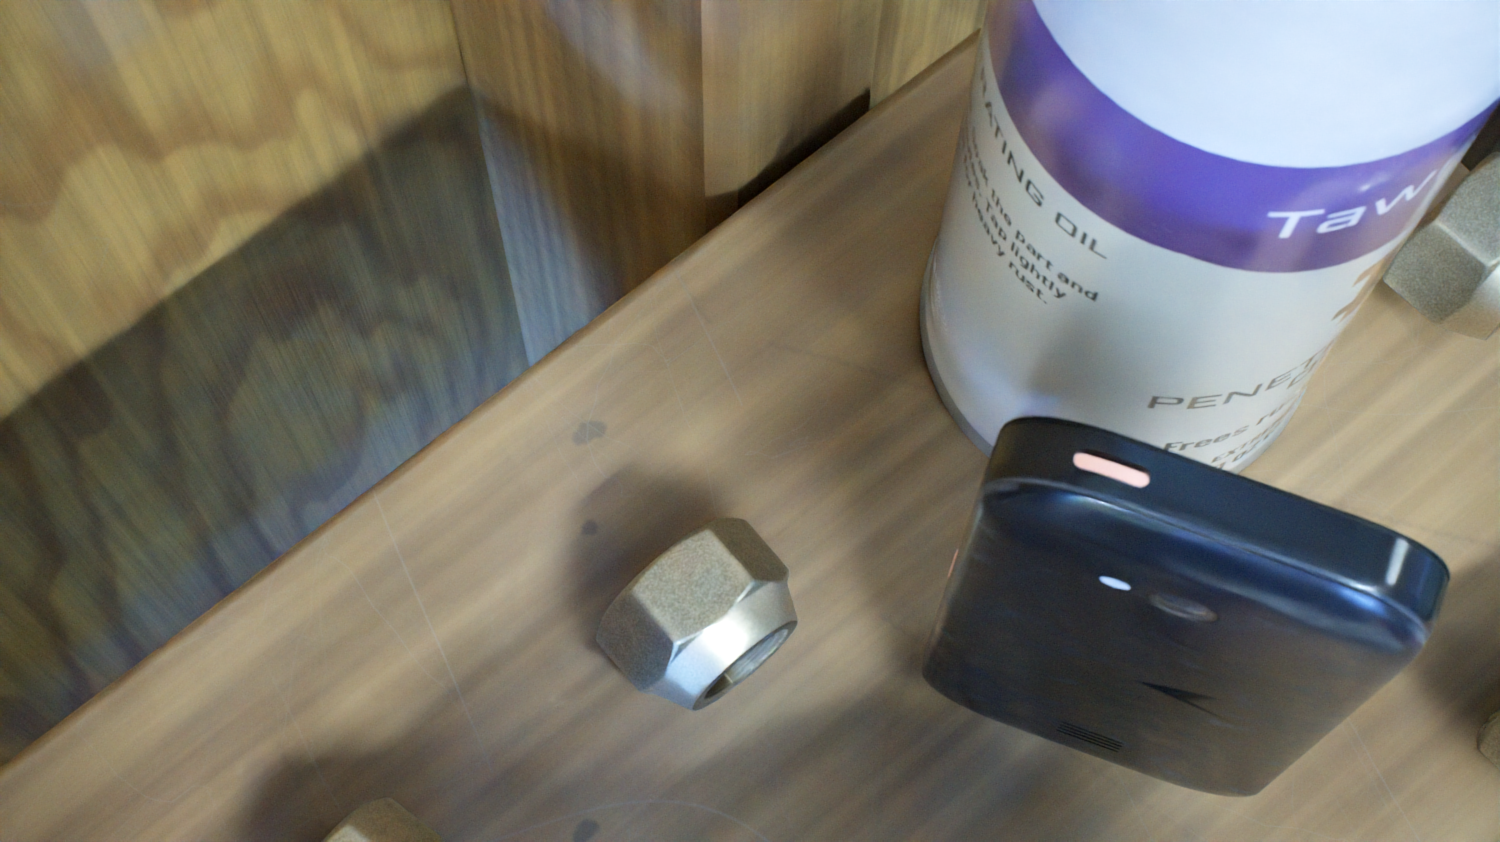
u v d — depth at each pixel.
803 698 0.443
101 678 0.756
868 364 0.459
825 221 0.467
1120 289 0.361
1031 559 0.340
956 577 0.366
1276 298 0.357
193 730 0.441
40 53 0.468
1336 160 0.310
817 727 0.442
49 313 0.551
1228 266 0.344
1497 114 1.108
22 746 0.757
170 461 0.660
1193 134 0.309
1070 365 0.396
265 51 0.523
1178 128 0.310
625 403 0.457
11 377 0.562
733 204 0.482
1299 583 0.317
